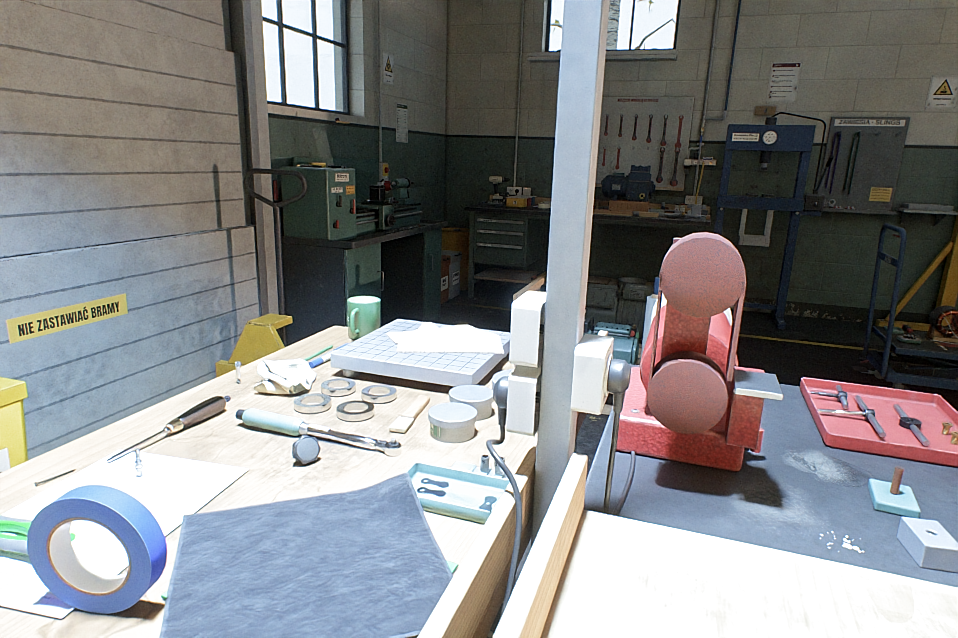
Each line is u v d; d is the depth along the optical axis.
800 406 1.180
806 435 1.053
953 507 0.846
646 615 0.565
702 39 5.360
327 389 1.140
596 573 0.619
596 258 6.082
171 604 0.604
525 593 0.483
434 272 4.838
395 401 1.132
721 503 0.832
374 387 1.160
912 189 5.137
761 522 0.791
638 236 5.908
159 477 0.840
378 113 4.937
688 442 0.926
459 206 6.402
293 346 1.427
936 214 5.126
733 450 0.907
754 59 5.273
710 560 0.646
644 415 0.958
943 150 5.012
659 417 0.832
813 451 0.995
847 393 1.246
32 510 0.757
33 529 0.583
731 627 0.555
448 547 0.717
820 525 0.790
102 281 2.600
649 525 0.704
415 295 4.737
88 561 0.668
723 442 0.909
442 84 6.060
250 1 3.246
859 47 5.027
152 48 2.768
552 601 0.578
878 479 0.913
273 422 0.977
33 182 2.342
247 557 0.675
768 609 0.579
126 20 2.692
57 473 0.849
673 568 0.631
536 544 0.545
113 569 0.657
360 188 4.695
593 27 0.613
